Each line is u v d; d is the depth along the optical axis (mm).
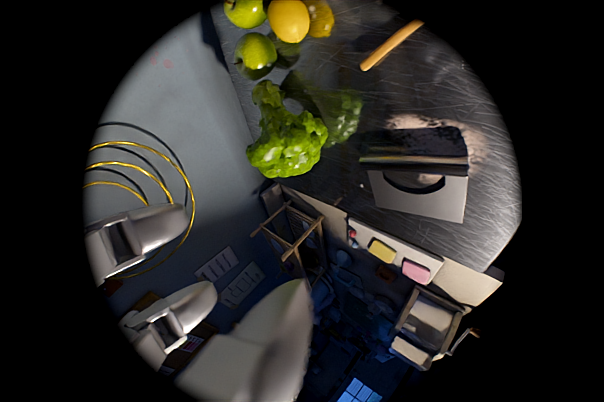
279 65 321
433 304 496
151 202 422
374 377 3028
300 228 744
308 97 328
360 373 3123
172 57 339
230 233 641
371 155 299
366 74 241
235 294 772
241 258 725
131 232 86
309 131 293
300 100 343
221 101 459
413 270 467
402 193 318
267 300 55
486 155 201
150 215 93
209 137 473
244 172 594
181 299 108
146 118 353
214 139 485
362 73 243
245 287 802
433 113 217
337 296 1110
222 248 638
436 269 422
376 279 669
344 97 284
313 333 1772
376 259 567
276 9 203
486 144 194
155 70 327
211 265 624
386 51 198
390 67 216
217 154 507
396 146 279
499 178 203
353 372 3157
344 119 310
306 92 323
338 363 2594
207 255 601
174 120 397
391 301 692
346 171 381
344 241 652
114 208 363
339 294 1060
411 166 254
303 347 53
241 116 516
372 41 208
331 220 622
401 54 198
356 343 1496
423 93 210
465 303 433
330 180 430
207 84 418
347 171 379
